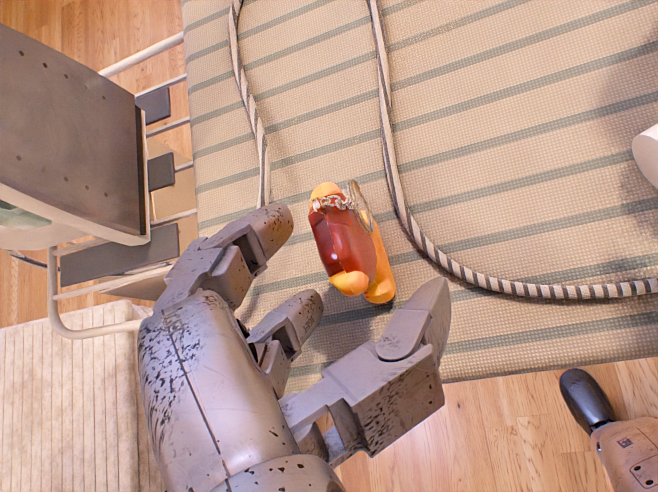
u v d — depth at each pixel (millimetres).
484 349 264
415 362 162
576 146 265
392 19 323
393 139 307
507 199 274
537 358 254
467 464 1058
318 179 322
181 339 160
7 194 282
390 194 301
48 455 744
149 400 146
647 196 248
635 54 262
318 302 280
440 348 189
